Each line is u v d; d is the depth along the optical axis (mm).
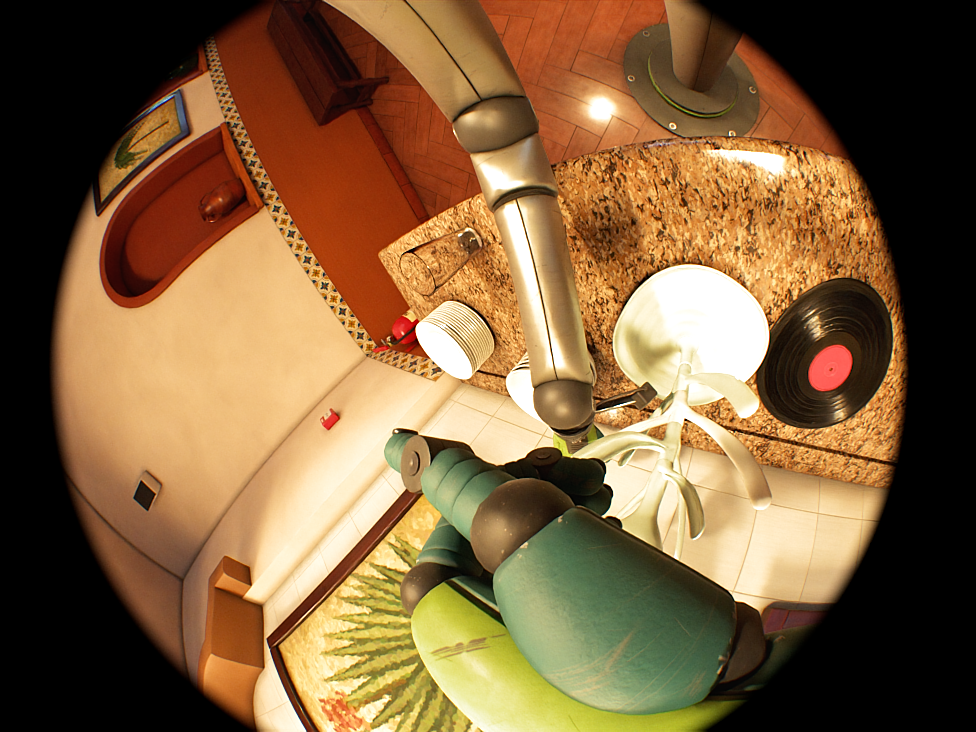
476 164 200
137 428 440
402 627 349
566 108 636
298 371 1236
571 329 227
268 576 483
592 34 265
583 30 263
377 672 244
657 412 299
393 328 1193
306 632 336
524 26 334
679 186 175
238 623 260
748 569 165
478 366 638
